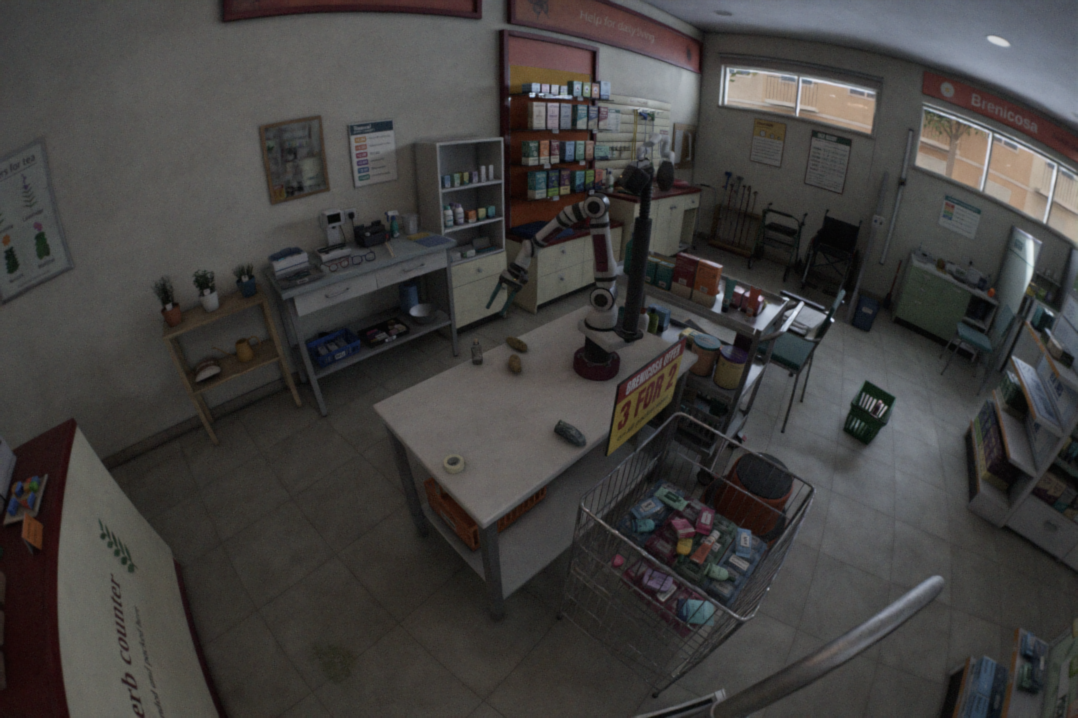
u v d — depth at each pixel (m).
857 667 0.975
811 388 2.571
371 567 1.548
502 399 1.351
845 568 1.387
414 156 2.600
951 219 2.867
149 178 1.508
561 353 1.587
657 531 1.185
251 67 1.637
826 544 1.521
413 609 1.399
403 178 2.622
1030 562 0.940
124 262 1.565
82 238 1.329
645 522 1.176
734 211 5.085
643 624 1.337
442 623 1.356
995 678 0.488
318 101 2.001
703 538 1.133
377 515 1.786
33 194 1.007
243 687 0.988
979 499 1.370
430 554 1.625
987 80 1.728
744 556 1.046
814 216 4.254
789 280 4.359
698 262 1.608
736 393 1.585
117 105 1.201
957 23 1.202
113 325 1.617
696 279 1.621
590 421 1.258
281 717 0.929
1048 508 0.928
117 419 1.763
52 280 1.251
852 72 3.067
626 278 1.821
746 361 1.503
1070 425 0.819
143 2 1.009
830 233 3.938
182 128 1.529
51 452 0.757
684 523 1.157
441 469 1.091
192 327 1.772
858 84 3.103
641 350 1.604
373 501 1.855
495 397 1.360
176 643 0.890
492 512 0.973
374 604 1.401
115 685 0.443
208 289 1.849
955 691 0.631
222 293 2.071
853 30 2.424
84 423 1.588
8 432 1.150
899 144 3.061
